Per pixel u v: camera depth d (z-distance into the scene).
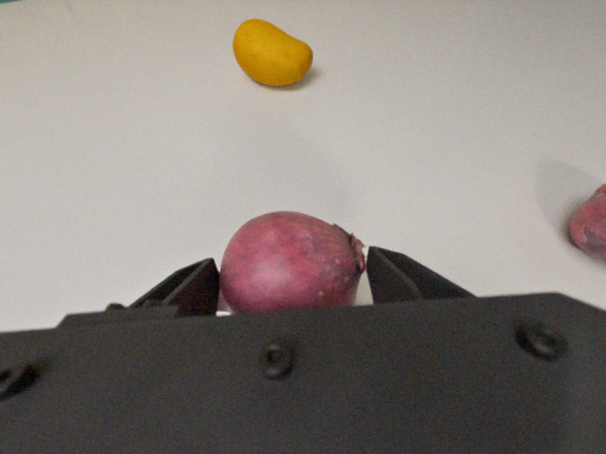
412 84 0.321
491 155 0.268
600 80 0.305
